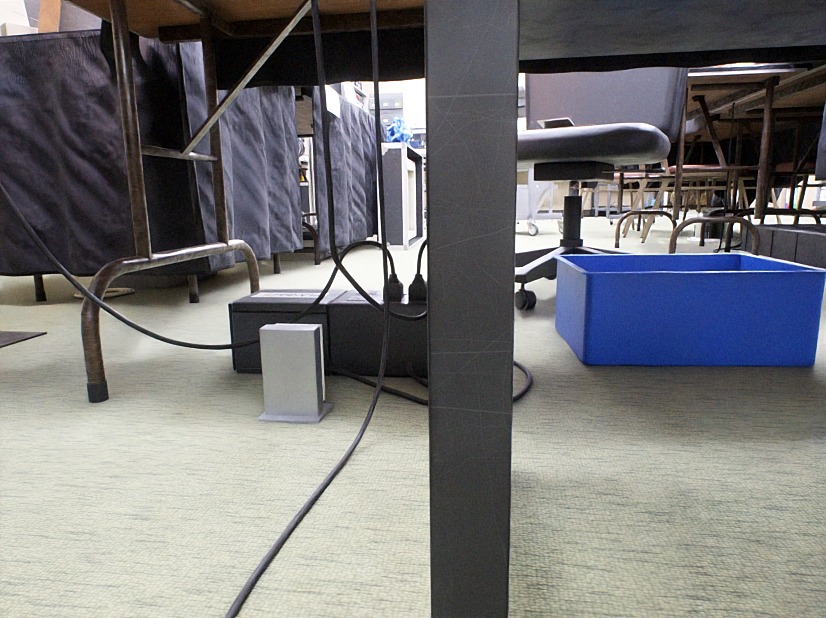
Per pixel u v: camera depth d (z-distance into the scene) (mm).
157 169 1510
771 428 730
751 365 988
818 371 958
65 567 476
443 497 264
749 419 761
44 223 1657
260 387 928
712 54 1283
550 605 422
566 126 1552
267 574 463
